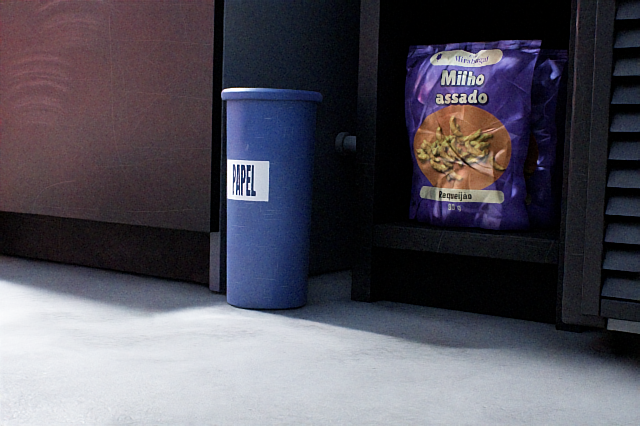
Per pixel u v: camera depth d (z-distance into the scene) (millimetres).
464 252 1051
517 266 1045
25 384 712
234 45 1148
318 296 1164
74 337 884
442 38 1244
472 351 874
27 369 758
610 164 832
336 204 1372
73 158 1274
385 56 1118
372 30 1107
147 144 1190
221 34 1129
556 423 650
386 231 1109
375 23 1104
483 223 1076
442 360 833
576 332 979
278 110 1034
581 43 849
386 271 1145
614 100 821
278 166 1041
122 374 751
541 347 901
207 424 625
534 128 1110
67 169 1283
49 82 1296
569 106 972
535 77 1111
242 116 1044
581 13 848
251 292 1056
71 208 1281
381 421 643
